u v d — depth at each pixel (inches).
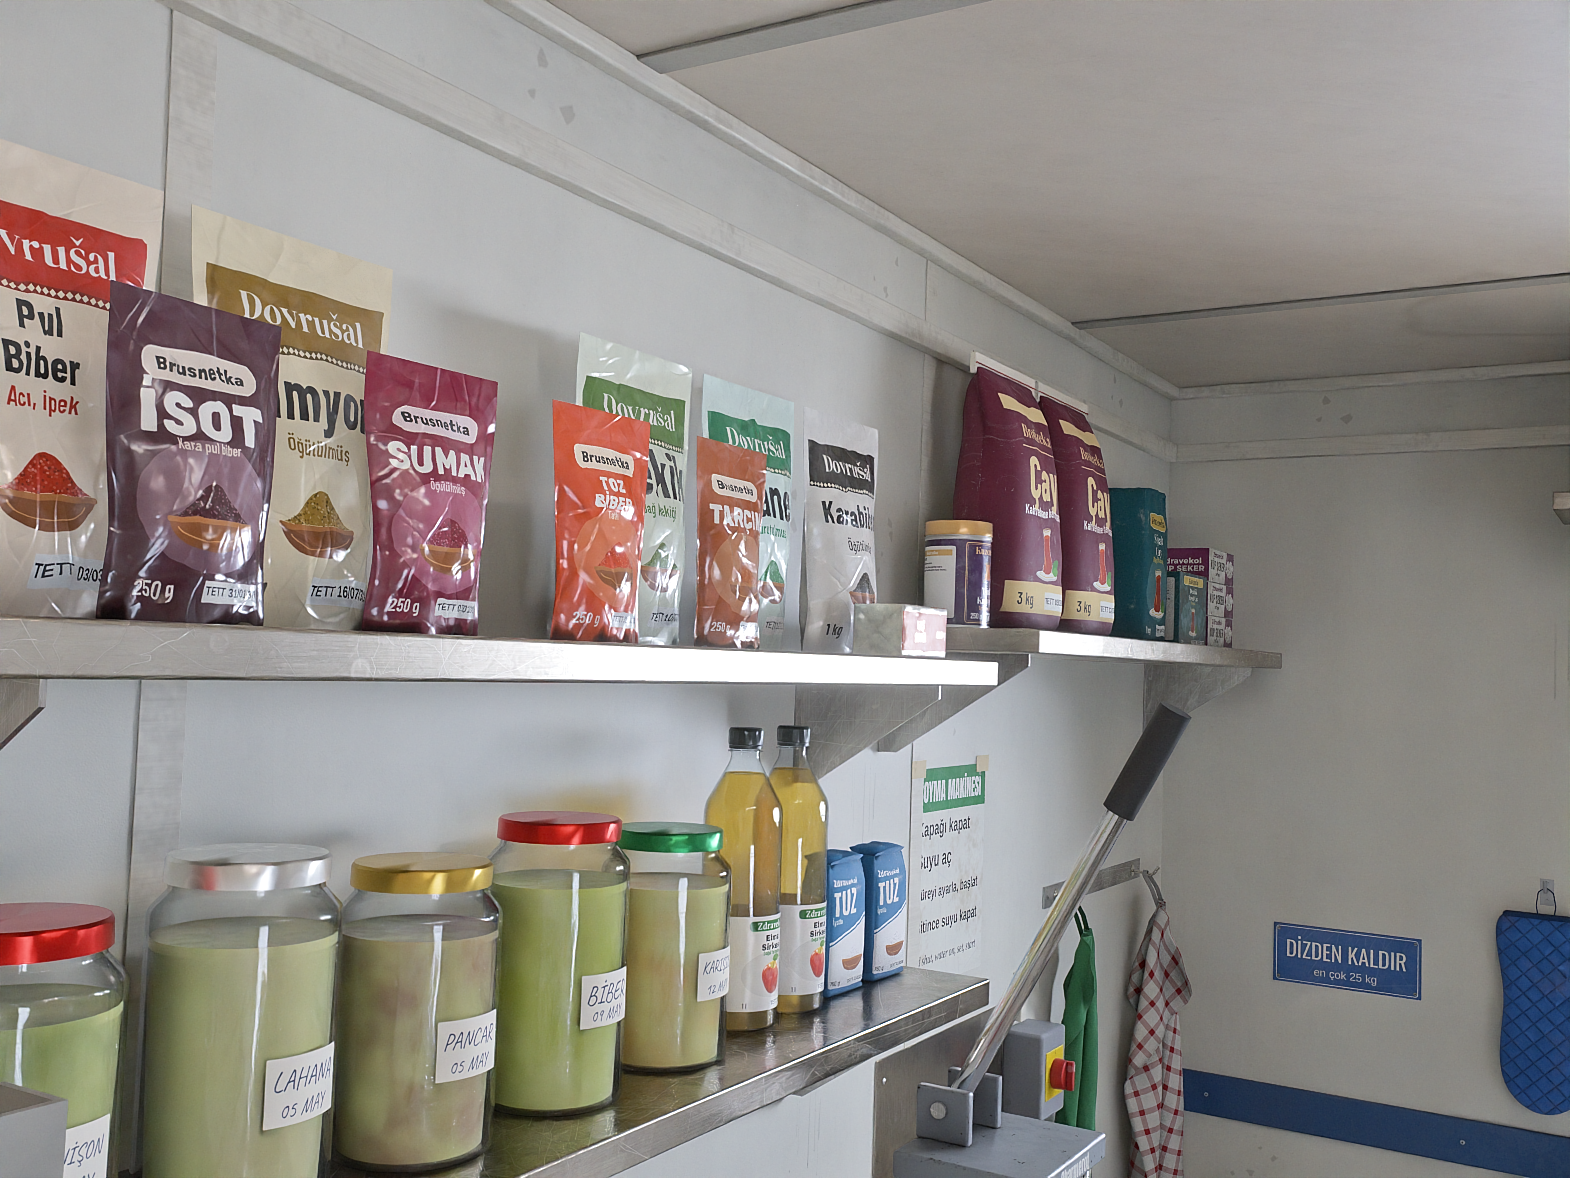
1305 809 111.37
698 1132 46.29
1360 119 60.42
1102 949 104.93
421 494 37.83
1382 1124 107.00
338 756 44.95
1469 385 107.16
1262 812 112.97
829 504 64.10
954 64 56.09
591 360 50.98
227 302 37.82
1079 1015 93.94
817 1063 52.69
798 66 56.74
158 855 39.62
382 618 37.19
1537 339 97.57
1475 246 77.38
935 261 80.01
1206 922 114.71
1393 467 109.49
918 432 79.12
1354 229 75.03
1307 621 112.02
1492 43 53.05
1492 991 104.30
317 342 39.94
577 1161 41.21
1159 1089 106.69
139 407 31.45
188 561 31.77
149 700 39.35
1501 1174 103.46
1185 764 116.19
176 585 31.68
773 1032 55.03
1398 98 58.18
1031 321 92.81
